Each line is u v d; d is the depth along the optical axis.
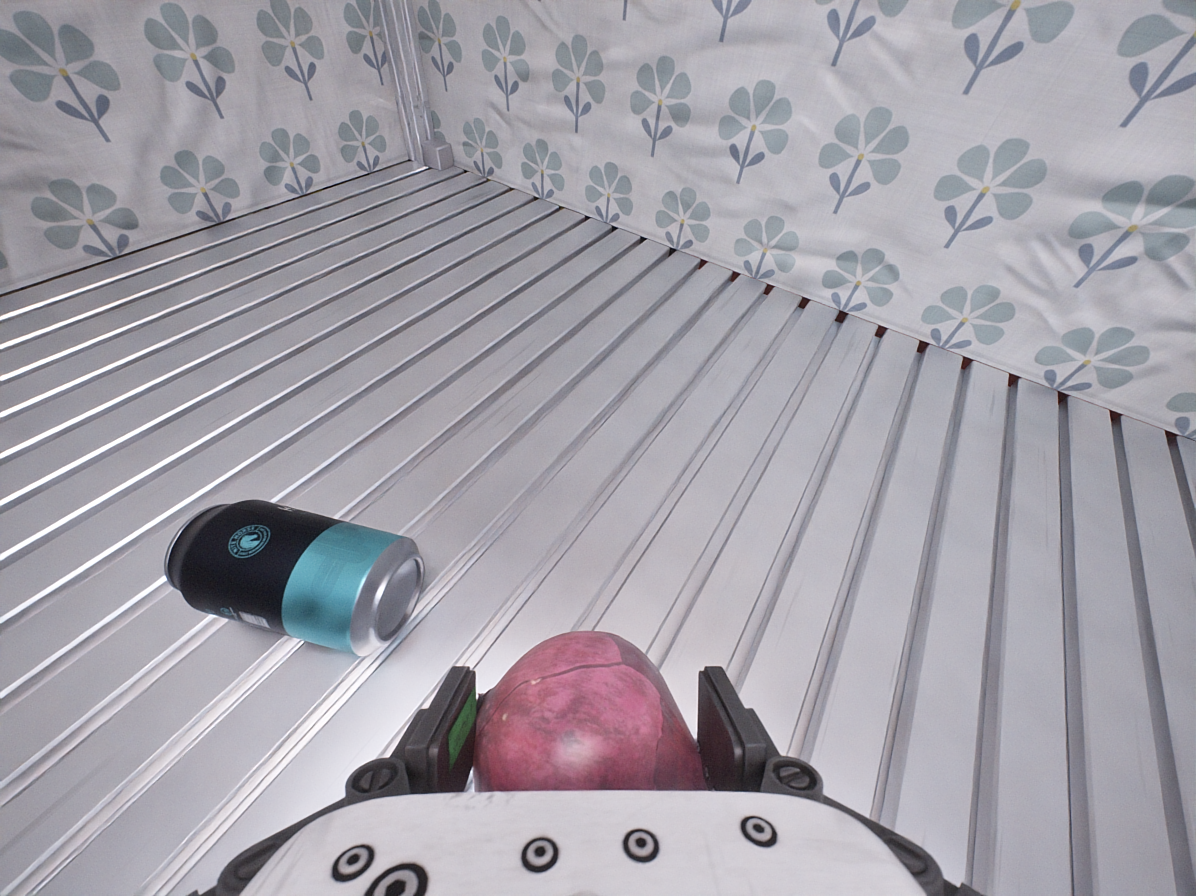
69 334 0.368
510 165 0.589
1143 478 0.361
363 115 0.564
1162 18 0.280
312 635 0.206
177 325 0.385
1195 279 0.337
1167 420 0.395
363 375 0.365
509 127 0.556
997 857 0.206
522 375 0.393
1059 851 0.209
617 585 0.284
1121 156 0.320
